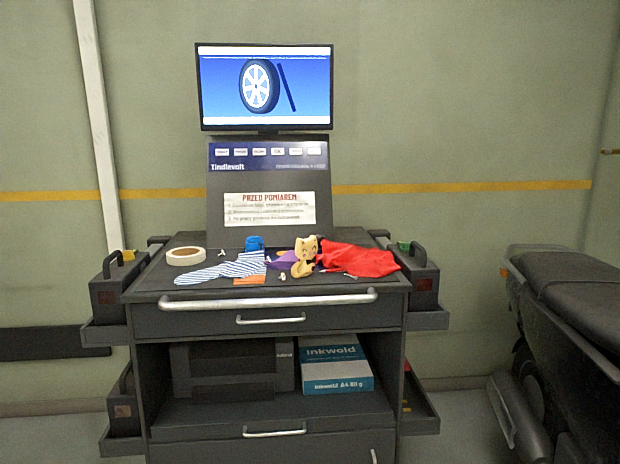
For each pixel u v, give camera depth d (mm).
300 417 1120
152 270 1139
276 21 1603
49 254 1763
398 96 1713
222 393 1193
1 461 1690
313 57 1320
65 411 1952
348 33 1635
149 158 1696
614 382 958
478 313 2008
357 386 1249
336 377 1240
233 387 1212
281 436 1128
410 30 1651
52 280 1793
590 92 1775
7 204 1697
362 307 1047
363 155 1764
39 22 1539
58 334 1837
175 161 1707
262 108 1347
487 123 1773
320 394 1245
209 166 1380
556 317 1264
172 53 1602
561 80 1752
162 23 1573
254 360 1219
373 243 1386
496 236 1911
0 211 1702
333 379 1234
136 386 1054
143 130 1666
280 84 1332
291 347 1218
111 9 1547
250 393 1201
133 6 1550
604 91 1779
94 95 1585
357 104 1708
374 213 1835
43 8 1529
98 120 1609
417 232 1874
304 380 1227
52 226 1734
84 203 1721
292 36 1621
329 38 1634
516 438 1361
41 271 1779
